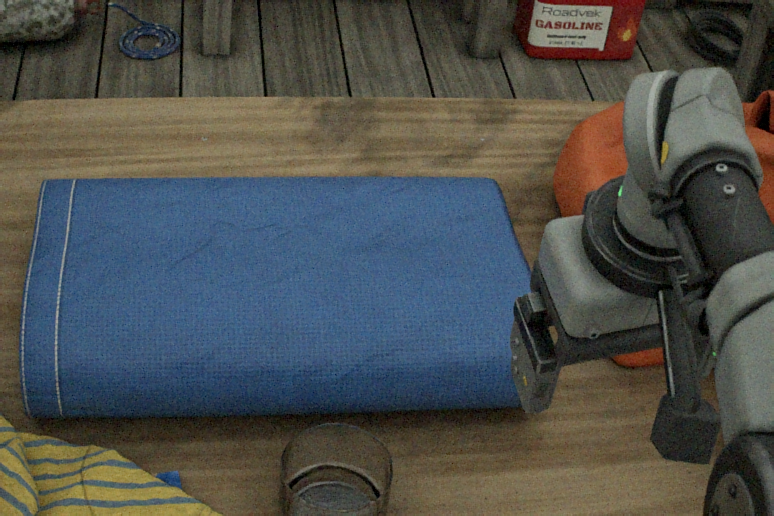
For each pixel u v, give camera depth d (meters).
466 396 1.002
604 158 1.205
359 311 0.988
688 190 0.484
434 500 0.978
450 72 2.861
